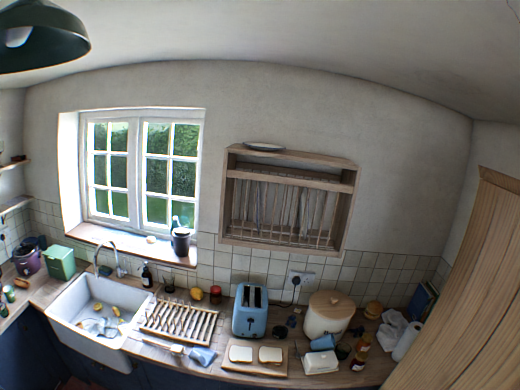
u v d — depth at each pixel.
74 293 1.279
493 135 0.923
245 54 0.995
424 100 1.109
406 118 1.153
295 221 1.362
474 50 0.356
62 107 1.215
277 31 0.658
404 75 0.824
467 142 1.148
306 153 1.173
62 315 1.118
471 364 0.447
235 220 1.350
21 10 0.094
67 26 0.168
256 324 1.172
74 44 0.279
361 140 1.211
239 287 1.337
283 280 1.469
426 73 0.696
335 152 1.239
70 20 0.173
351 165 1.007
